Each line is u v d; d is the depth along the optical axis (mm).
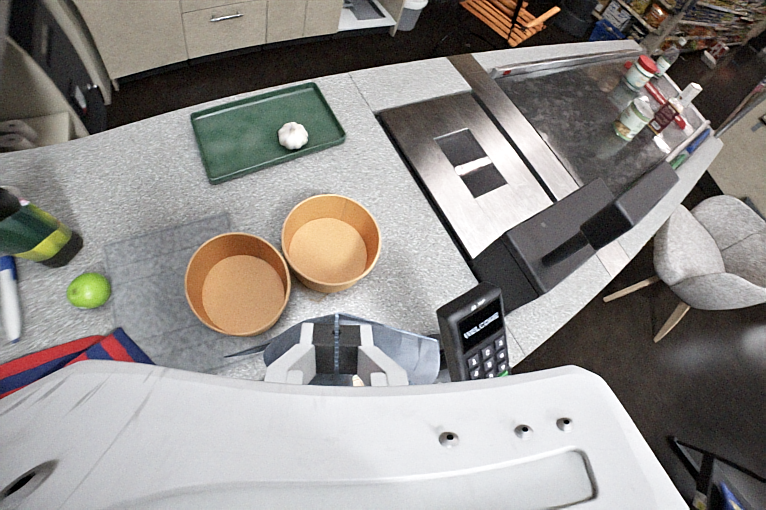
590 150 971
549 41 3149
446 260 651
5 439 70
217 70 1825
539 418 97
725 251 1503
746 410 1542
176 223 531
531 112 980
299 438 81
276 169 651
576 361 1477
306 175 664
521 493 72
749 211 1405
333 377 159
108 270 440
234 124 671
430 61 972
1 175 461
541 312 642
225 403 87
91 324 394
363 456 79
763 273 1256
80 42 1174
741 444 1422
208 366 425
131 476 64
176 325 440
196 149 619
